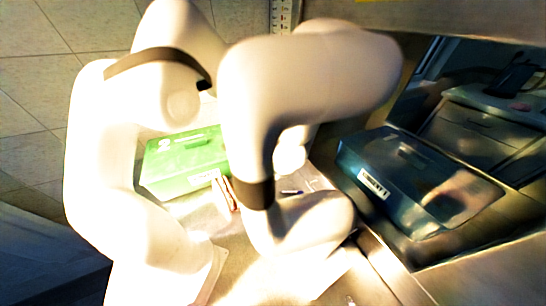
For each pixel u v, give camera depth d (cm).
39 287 92.8
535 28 13.4
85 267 98.3
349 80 12.3
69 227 76.1
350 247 44.0
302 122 14.3
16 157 51.9
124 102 17.6
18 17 36.5
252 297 36.3
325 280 32.7
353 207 23.3
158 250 22.0
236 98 11.3
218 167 54.6
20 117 46.6
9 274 78.8
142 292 31.2
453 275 24.4
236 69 10.9
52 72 43.7
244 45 11.2
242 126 11.9
